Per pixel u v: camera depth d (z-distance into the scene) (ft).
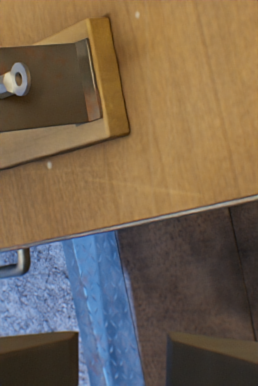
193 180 1.439
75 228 1.723
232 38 1.344
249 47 1.317
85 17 1.643
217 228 5.959
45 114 1.522
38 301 7.925
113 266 6.937
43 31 1.760
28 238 1.868
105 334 7.097
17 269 2.747
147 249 6.583
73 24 1.675
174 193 1.479
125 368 6.914
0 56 1.499
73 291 7.422
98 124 1.553
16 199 1.895
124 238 6.800
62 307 7.612
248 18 1.313
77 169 1.702
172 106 1.467
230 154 1.366
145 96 1.521
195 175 1.434
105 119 1.539
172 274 6.372
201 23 1.396
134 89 1.544
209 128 1.400
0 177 1.943
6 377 0.222
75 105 1.555
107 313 7.052
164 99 1.482
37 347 0.251
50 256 7.699
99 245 7.066
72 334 0.316
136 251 6.692
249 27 1.313
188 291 6.244
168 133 1.480
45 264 7.776
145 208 1.544
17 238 1.905
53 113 1.530
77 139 1.608
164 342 6.502
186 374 0.268
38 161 1.812
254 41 1.307
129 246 6.757
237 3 1.329
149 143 1.522
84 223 1.697
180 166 1.462
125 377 6.922
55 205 1.774
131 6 1.532
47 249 7.729
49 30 1.742
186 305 6.272
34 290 7.965
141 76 1.525
